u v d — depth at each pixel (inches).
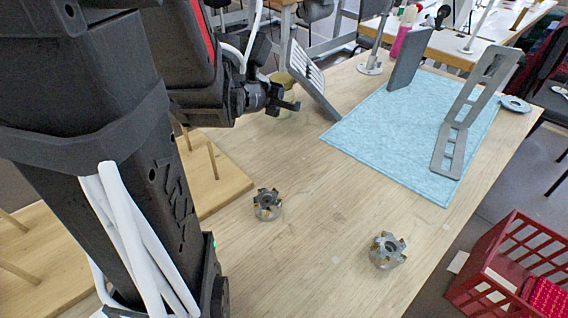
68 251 14.63
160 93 4.81
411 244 16.09
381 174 20.10
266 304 13.58
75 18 2.74
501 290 34.13
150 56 4.56
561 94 54.71
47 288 13.26
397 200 18.40
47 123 3.54
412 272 14.88
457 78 31.10
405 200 18.42
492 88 20.74
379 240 14.59
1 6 2.52
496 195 58.27
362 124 24.19
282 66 77.07
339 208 17.83
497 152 22.11
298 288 14.16
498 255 47.61
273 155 21.32
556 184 55.93
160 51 7.59
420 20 51.52
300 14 72.78
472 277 36.80
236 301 13.65
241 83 15.88
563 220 54.04
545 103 52.47
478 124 24.56
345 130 23.52
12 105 3.37
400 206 18.05
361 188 19.09
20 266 14.00
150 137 4.58
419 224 17.08
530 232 51.93
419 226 16.98
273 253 15.51
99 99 3.41
